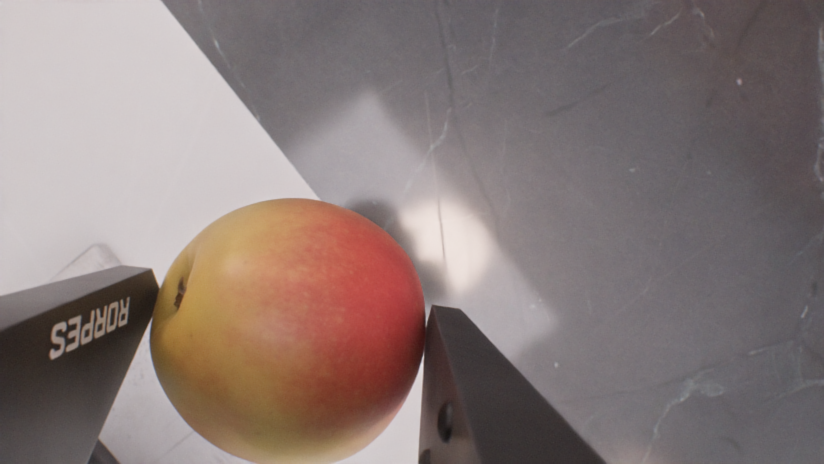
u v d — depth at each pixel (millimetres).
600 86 315
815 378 326
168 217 319
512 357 325
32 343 80
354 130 316
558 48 314
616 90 316
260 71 314
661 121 317
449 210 319
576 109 316
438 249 321
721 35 314
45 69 314
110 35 313
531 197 319
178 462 315
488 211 319
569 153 318
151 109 316
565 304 323
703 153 318
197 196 319
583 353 325
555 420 69
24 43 313
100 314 98
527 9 312
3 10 312
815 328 325
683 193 319
